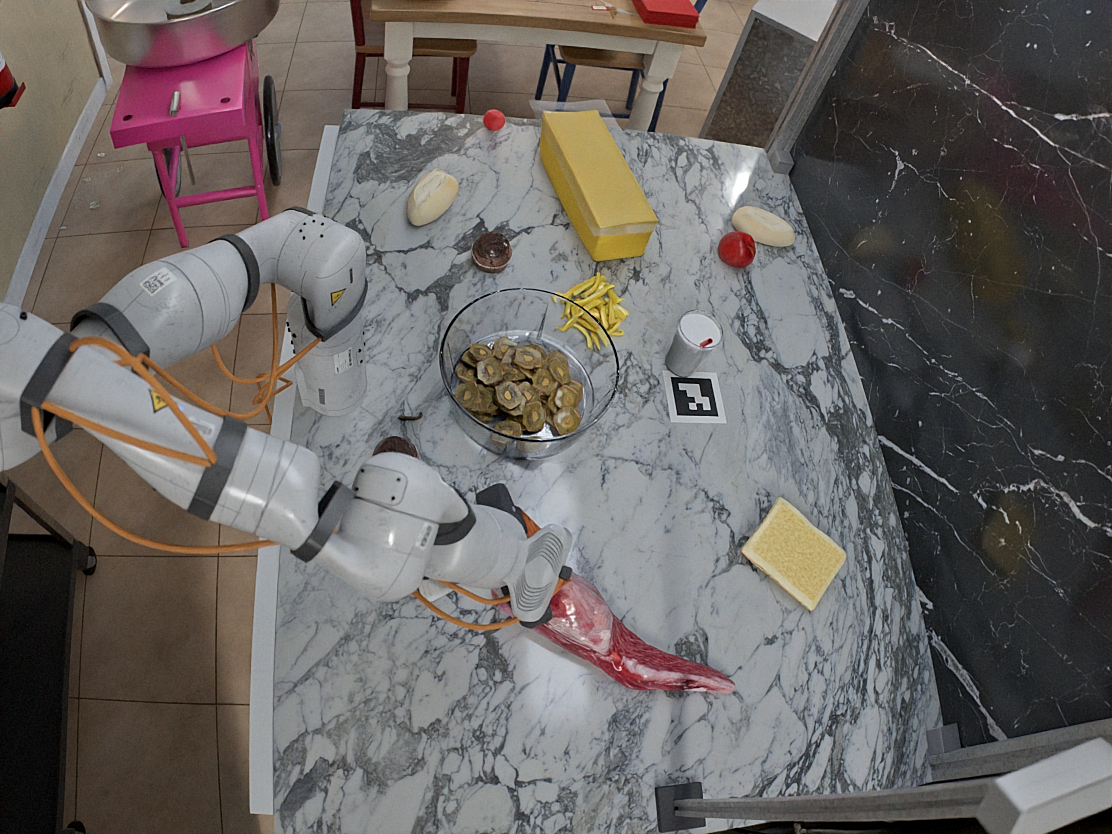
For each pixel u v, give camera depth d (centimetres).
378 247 115.0
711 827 80.3
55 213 207.8
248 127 178.7
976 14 83.9
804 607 97.5
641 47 196.1
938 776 85.7
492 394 101.9
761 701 89.7
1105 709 63.5
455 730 81.5
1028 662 76.8
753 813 60.1
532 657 87.7
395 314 109.1
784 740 87.4
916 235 104.0
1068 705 68.9
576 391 105.7
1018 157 80.1
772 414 113.0
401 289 111.7
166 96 142.4
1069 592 71.5
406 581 49.0
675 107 290.5
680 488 103.4
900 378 109.0
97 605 153.3
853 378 120.2
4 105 147.5
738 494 104.7
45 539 142.0
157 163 178.1
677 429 108.2
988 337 88.5
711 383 113.6
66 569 140.4
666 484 103.3
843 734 88.9
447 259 116.3
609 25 181.4
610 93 286.8
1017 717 77.0
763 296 125.5
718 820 80.8
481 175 127.5
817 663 93.6
